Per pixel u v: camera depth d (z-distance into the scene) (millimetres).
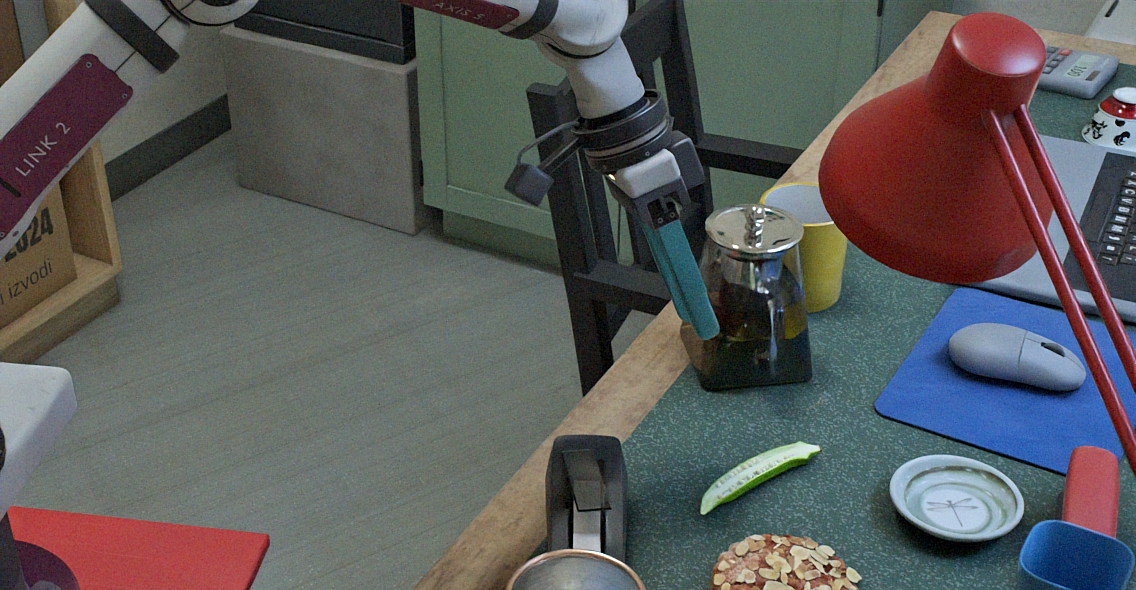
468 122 2776
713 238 1241
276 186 3171
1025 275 1392
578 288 1637
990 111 795
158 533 1172
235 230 3071
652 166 1042
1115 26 2248
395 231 3044
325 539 2255
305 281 2891
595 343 1673
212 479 2387
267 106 3073
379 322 2758
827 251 1344
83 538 1170
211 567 1137
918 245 835
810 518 1139
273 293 2858
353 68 2898
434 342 2696
